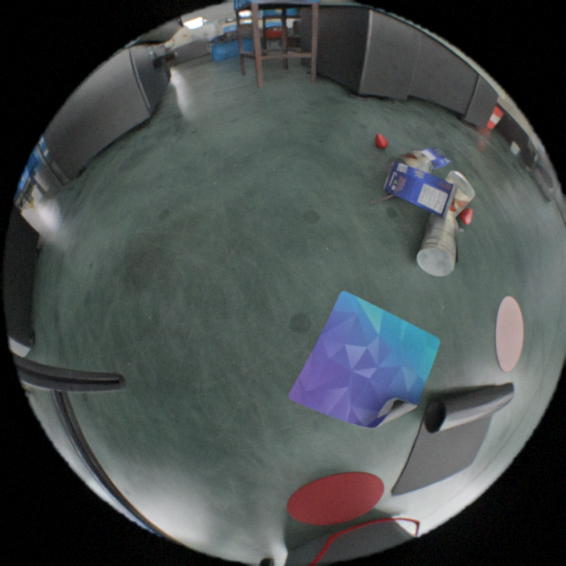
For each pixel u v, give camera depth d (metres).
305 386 0.315
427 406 0.285
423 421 0.277
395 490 0.216
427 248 0.327
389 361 0.324
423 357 0.322
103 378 0.242
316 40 0.429
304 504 0.224
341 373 0.321
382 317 0.349
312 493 0.236
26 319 0.249
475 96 0.408
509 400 0.197
